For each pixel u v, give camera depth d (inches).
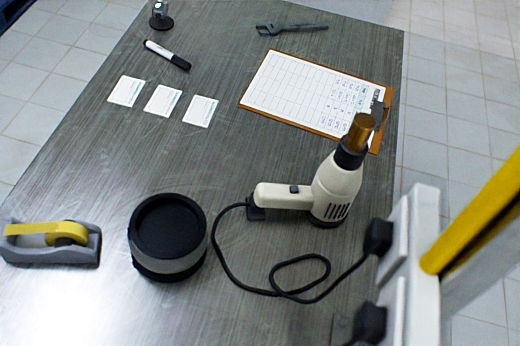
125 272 30.22
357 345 28.37
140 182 34.69
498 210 15.08
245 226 33.42
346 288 31.35
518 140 88.58
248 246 32.46
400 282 19.08
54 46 89.69
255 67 44.28
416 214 20.69
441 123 88.96
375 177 37.64
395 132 41.08
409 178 79.52
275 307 29.96
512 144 87.70
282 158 37.74
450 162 82.95
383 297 20.55
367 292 31.34
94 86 40.27
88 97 39.39
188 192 34.65
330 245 33.27
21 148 73.91
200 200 34.34
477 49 105.67
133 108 39.21
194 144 37.57
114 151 36.19
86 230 29.57
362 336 18.97
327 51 47.10
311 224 34.18
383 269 21.79
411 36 105.69
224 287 30.39
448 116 90.43
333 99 42.53
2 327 27.16
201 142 37.78
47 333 27.28
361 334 18.89
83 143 36.31
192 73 42.74
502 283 68.94
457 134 87.61
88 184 34.04
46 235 28.61
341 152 29.26
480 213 15.37
